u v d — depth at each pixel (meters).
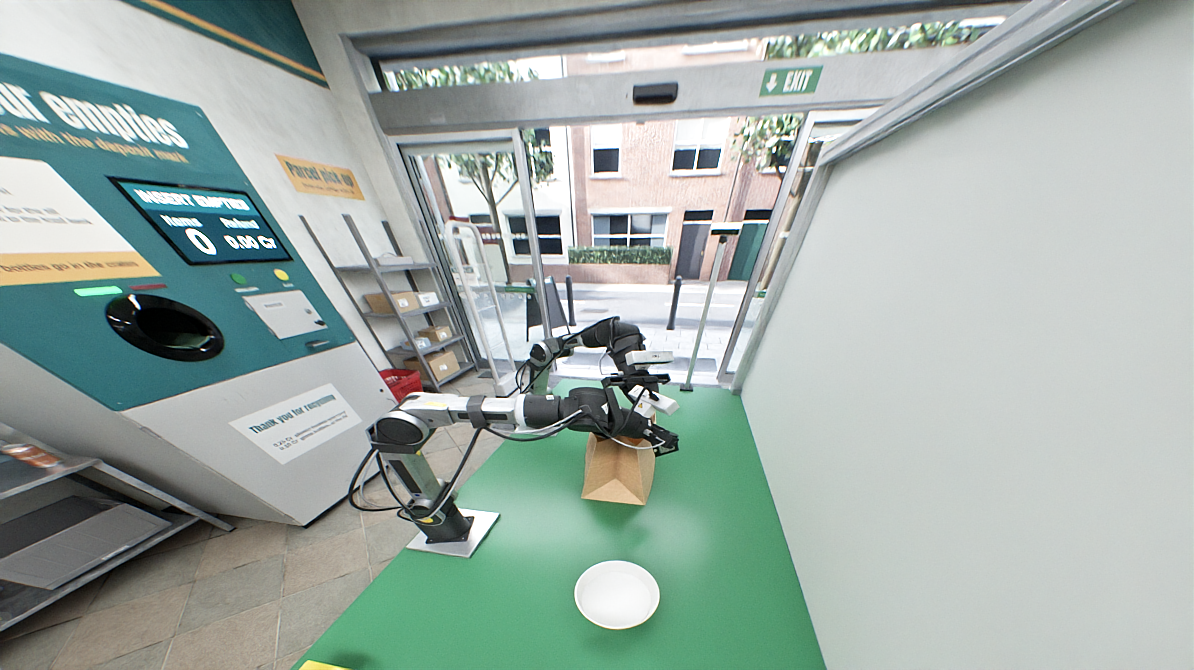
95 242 0.894
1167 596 0.198
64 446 1.287
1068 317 0.274
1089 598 0.231
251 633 1.216
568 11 1.704
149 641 1.192
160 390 1.057
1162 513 0.205
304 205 2.051
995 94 0.386
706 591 0.613
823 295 0.755
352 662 0.510
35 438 1.271
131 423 1.029
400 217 2.599
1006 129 0.363
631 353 0.544
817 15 1.739
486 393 3.144
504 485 0.881
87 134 0.854
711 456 0.997
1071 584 0.241
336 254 2.290
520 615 0.574
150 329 1.175
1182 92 0.231
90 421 1.068
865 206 0.639
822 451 0.631
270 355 1.331
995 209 0.359
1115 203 0.256
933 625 0.342
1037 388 0.287
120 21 1.321
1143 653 0.203
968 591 0.313
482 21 1.780
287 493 1.488
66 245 0.853
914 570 0.377
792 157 2.038
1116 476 0.228
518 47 2.002
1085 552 0.237
